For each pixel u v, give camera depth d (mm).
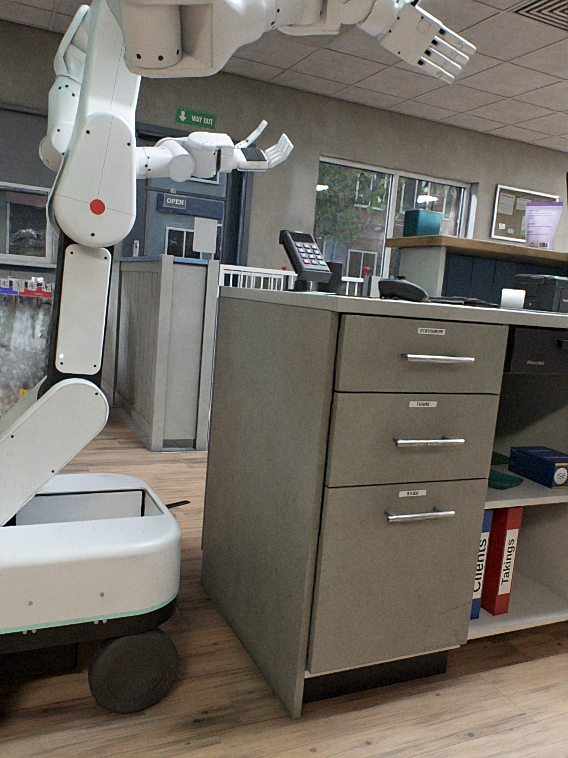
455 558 1462
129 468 3065
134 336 3918
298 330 1375
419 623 1448
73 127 1392
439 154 6499
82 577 1232
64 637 1238
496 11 3944
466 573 1484
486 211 6861
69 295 1330
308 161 5919
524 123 6249
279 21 1041
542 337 1472
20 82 4845
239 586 1661
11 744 1228
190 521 2453
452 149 6554
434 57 1169
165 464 3183
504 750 1329
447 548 1447
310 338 1324
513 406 1991
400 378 1317
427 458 1381
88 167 1256
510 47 4467
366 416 1297
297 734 1324
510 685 1561
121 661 1312
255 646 1558
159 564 1308
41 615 1209
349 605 1357
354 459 1302
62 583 1217
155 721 1326
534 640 1785
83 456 3199
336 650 1362
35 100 4906
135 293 3914
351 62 5015
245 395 1646
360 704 1439
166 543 1320
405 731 1362
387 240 2101
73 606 1233
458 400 1391
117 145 1272
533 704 1493
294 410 1386
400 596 1412
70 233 1265
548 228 2232
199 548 2210
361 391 1284
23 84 4856
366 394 1289
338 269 1880
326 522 1298
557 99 5467
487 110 5938
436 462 1393
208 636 1663
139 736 1279
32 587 1195
